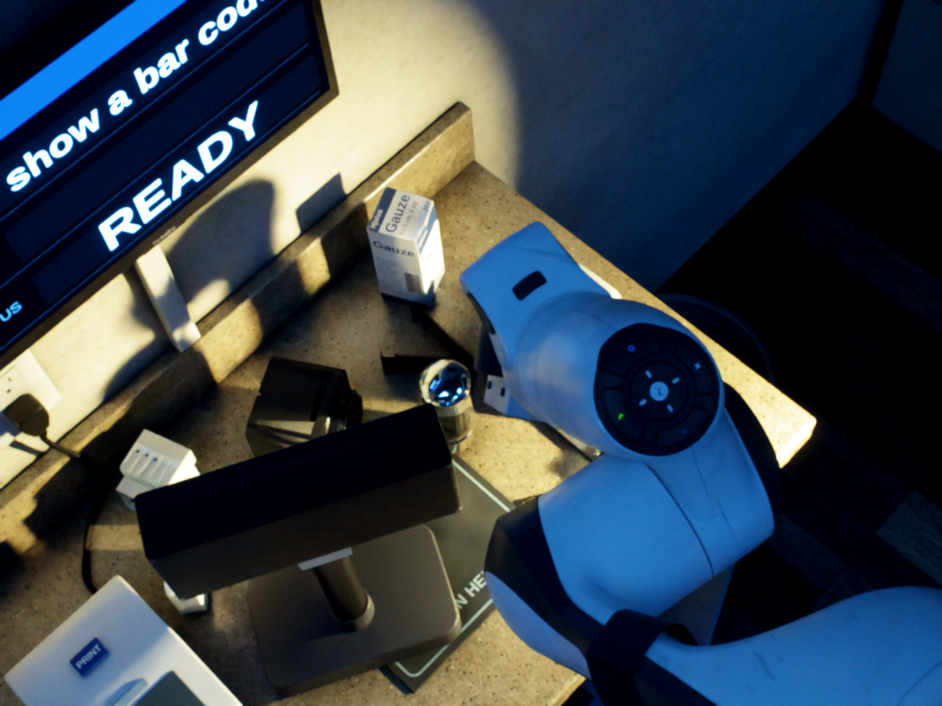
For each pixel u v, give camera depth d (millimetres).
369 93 1383
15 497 1321
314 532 1057
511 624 813
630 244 2195
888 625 620
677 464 761
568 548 786
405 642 1288
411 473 1027
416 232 1388
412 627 1293
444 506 1092
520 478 1402
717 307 2146
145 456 1347
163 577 1043
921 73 2441
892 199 2623
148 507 1028
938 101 2457
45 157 988
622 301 799
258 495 1027
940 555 2290
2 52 998
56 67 943
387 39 1348
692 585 811
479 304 876
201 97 1075
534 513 808
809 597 2267
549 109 1697
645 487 796
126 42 978
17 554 1382
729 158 2293
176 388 1413
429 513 1094
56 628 1352
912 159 2664
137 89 1016
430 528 1379
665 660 695
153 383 1375
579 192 1920
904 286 2533
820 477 2365
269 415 1347
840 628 636
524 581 784
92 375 1326
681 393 748
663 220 2240
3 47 996
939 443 2384
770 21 2058
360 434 1045
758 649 660
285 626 1300
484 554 1364
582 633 739
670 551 791
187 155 1106
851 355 2472
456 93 1509
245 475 1035
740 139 2276
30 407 1236
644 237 2223
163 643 1203
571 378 765
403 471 1028
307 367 1371
